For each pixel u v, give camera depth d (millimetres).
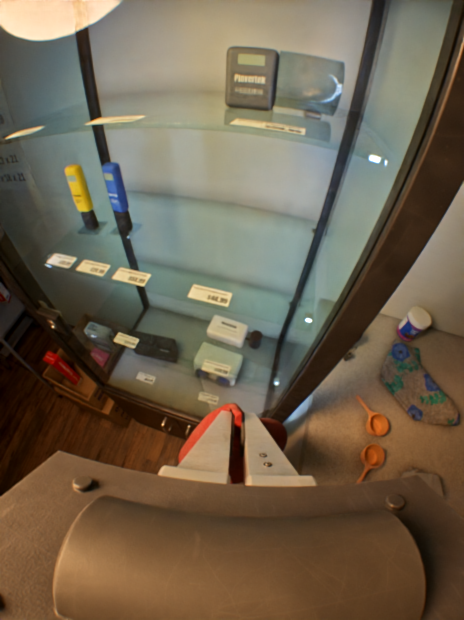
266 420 352
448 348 674
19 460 1100
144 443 1271
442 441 494
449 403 512
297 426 638
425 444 494
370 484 66
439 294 624
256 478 84
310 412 560
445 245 512
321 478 464
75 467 65
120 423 1224
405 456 481
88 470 65
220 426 134
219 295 412
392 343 670
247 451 108
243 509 58
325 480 461
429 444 493
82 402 1101
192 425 827
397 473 458
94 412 1245
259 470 93
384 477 455
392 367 617
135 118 219
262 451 109
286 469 94
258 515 56
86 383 1161
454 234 481
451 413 501
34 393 1375
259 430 132
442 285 599
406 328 663
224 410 160
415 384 578
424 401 545
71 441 1227
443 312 666
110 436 1275
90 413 1345
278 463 99
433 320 705
